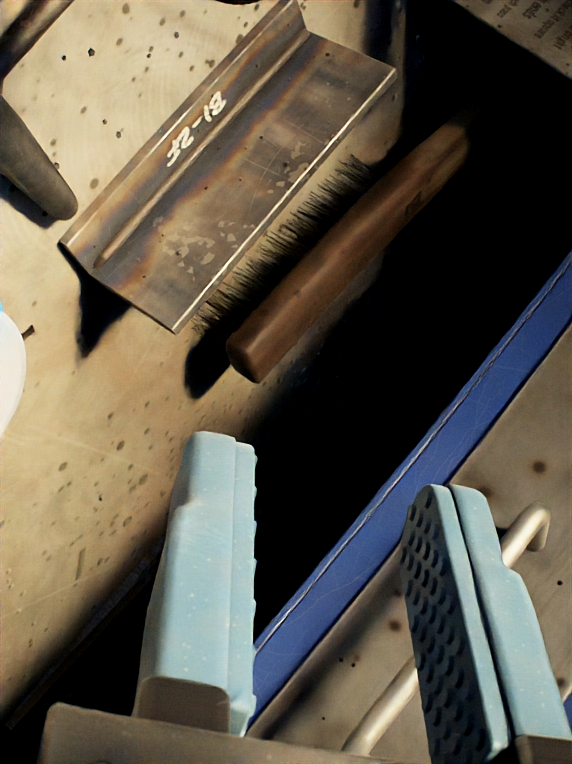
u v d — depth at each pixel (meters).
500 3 0.476
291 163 0.405
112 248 0.407
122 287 0.400
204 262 0.395
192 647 0.117
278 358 0.498
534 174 0.771
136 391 0.492
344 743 0.325
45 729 0.093
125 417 0.497
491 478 0.399
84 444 0.480
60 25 0.333
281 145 0.411
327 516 0.913
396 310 0.694
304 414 0.664
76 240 0.391
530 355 0.427
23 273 0.385
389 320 0.694
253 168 0.409
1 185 0.352
